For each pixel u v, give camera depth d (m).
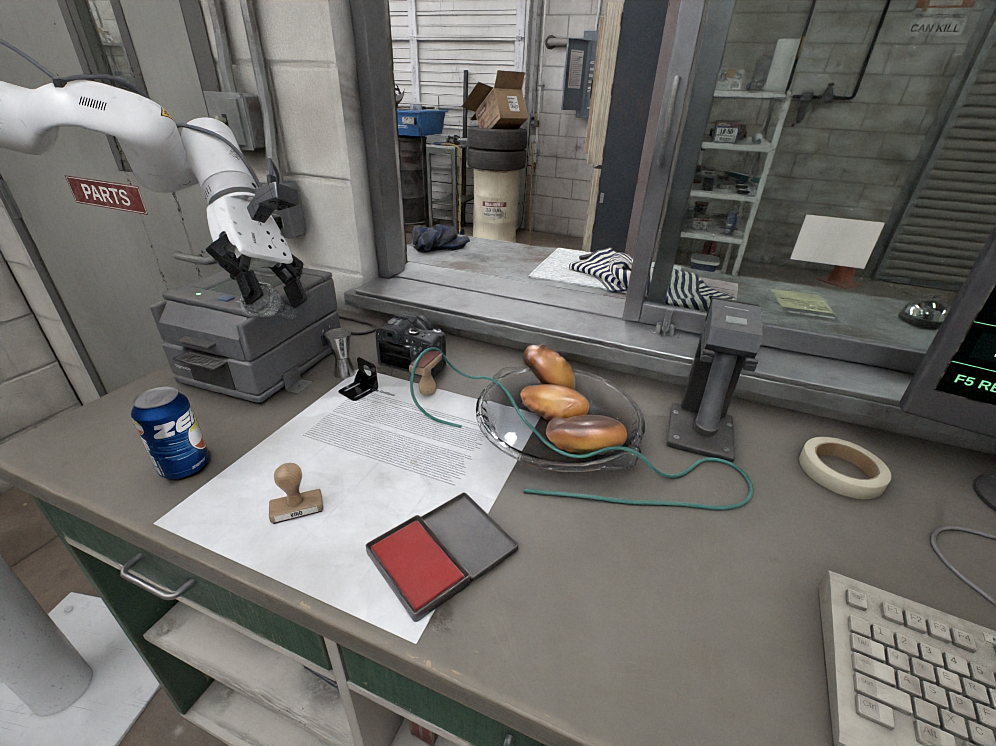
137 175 0.689
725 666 0.451
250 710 1.089
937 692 0.409
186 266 1.284
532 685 0.430
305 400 0.803
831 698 0.423
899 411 0.745
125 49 1.015
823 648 0.469
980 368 0.539
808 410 0.832
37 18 1.070
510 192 4.589
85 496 0.603
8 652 1.028
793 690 0.434
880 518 0.620
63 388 1.877
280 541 0.554
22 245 1.550
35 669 1.082
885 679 0.418
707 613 0.496
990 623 0.499
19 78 1.183
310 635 0.559
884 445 0.755
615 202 3.458
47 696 1.126
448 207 5.663
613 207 3.480
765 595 0.517
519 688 0.427
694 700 0.424
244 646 0.915
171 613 0.966
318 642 0.560
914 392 0.581
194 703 1.097
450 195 5.167
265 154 1.009
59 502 0.615
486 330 0.970
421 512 0.599
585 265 1.191
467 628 0.473
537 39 4.500
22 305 1.700
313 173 0.986
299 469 0.562
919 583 0.537
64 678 1.145
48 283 1.586
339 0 0.837
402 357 0.882
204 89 0.984
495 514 0.602
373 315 1.111
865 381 0.787
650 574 0.535
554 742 0.411
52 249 1.491
